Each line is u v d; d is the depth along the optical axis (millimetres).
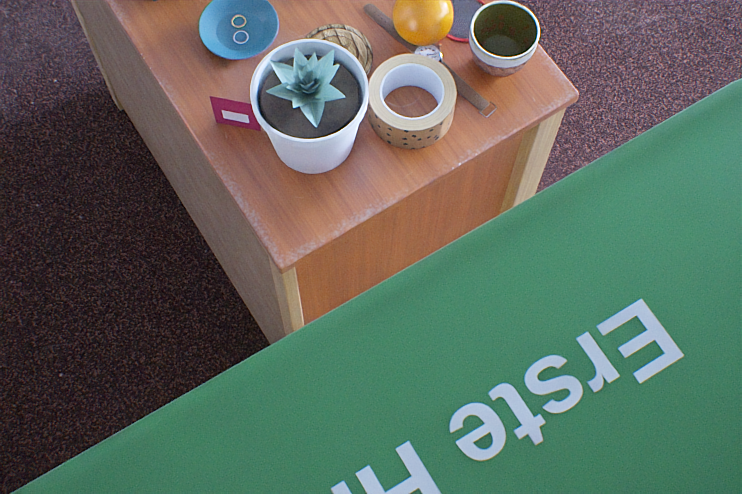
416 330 244
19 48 2319
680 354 242
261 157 1316
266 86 1235
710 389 239
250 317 2071
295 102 1194
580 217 256
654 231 254
